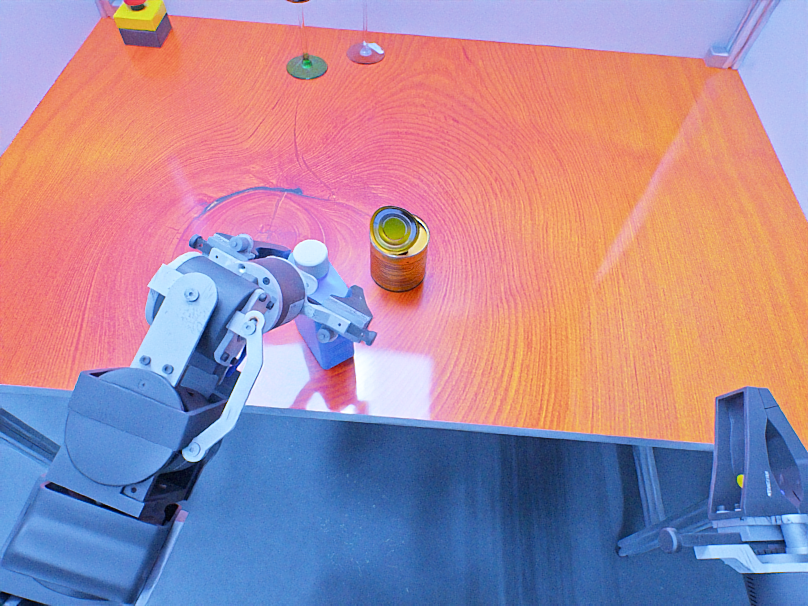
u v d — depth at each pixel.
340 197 0.790
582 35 1.014
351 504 1.320
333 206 0.779
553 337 0.673
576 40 1.023
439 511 1.320
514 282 0.717
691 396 0.636
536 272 0.728
